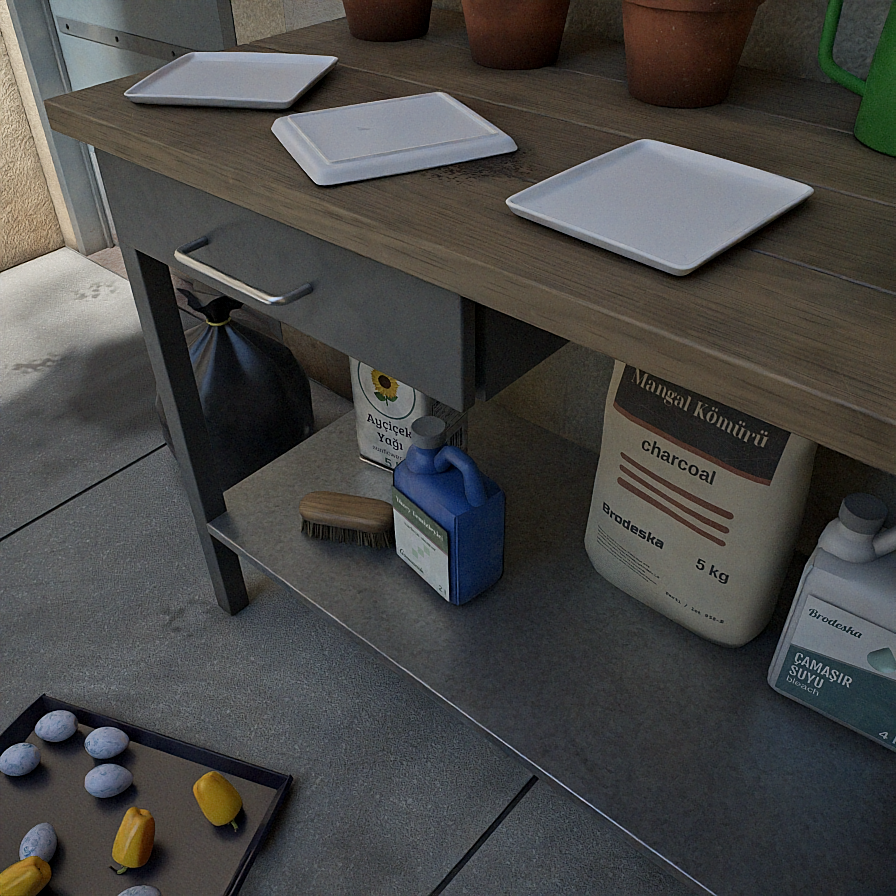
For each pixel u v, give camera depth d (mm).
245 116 892
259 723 1315
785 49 981
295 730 1305
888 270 609
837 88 936
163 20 1882
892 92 751
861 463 1177
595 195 699
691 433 1005
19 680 1382
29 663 1408
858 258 624
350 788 1230
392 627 1176
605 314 573
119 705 1343
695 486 1024
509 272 615
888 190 718
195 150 818
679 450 1021
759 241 647
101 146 918
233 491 1397
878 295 581
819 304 573
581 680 1103
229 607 1464
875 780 984
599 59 1032
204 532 1366
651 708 1068
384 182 747
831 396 493
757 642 1143
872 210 688
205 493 1310
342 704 1339
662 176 727
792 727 1042
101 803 1211
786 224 670
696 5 803
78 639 1446
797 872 905
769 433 944
